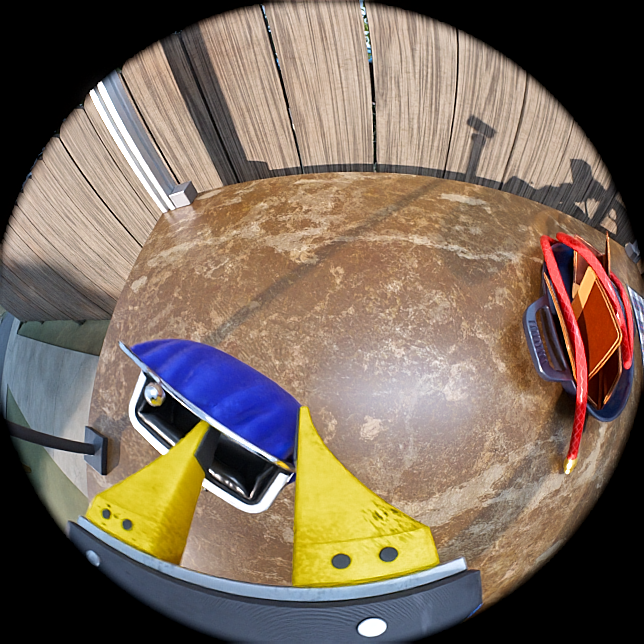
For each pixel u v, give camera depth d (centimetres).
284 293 27.7
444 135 32.3
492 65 13.5
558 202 34.6
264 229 32.6
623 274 20.5
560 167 25.7
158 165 31.8
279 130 36.1
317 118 33.5
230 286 29.2
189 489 6.6
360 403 21.9
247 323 26.8
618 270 21.3
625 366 10.6
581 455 13.6
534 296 23.2
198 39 13.7
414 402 21.2
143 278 33.2
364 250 28.7
